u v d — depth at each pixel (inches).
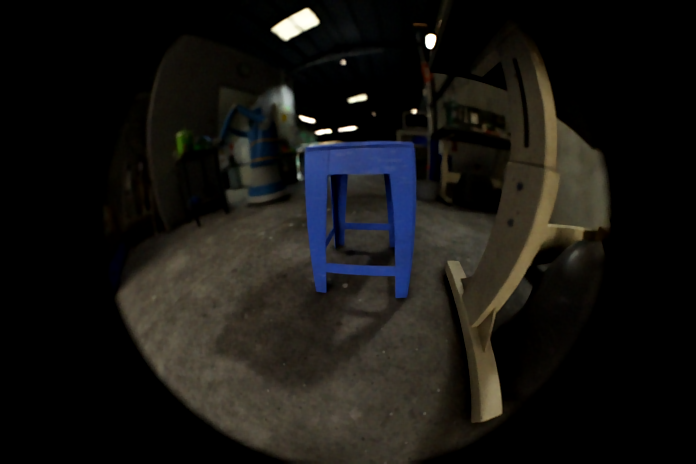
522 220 5.69
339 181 23.43
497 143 39.66
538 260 7.23
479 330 8.09
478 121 47.45
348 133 714.05
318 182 13.26
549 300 3.17
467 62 7.19
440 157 106.46
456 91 99.30
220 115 112.63
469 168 106.90
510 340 5.21
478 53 5.11
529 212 5.05
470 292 11.00
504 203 7.72
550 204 3.76
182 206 40.91
